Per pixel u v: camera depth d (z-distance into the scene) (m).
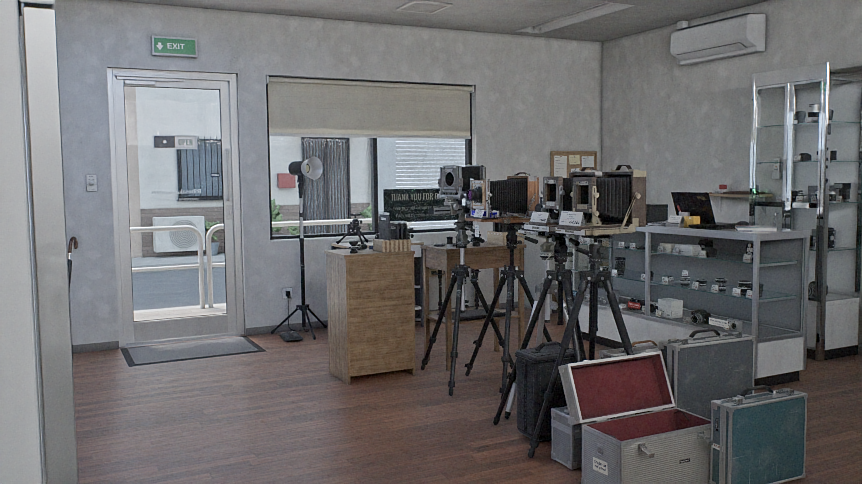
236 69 6.084
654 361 3.427
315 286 6.493
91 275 5.707
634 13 6.322
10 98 0.823
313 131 6.455
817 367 5.011
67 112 5.565
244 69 6.111
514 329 6.370
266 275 6.298
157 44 5.764
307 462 3.443
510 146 7.269
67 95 5.558
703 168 6.570
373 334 4.776
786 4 5.777
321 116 6.478
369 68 6.584
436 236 6.978
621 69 7.430
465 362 5.259
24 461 0.851
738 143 6.230
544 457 3.469
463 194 4.835
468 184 4.660
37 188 0.842
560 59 7.460
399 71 6.710
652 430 3.269
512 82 7.234
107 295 5.765
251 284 6.248
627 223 3.521
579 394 3.234
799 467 3.169
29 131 0.836
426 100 6.911
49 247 0.851
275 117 6.304
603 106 7.689
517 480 3.211
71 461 0.875
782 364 4.595
